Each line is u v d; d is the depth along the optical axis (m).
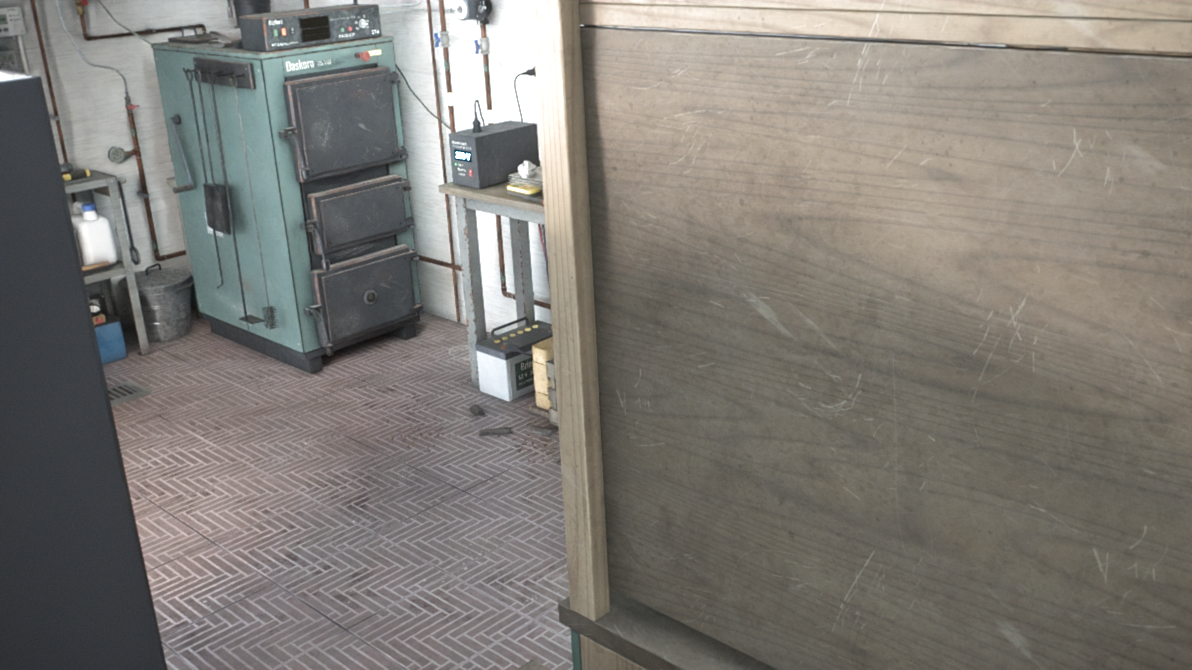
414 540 3.425
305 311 4.589
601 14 1.189
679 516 1.326
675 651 1.384
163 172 5.324
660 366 1.277
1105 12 0.846
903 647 1.151
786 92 1.059
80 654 1.119
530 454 3.925
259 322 4.823
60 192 1.012
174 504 3.708
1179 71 0.823
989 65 0.918
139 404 4.494
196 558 3.387
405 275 4.845
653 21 1.144
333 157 4.469
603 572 1.439
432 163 5.008
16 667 1.076
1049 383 0.961
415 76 4.916
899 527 1.111
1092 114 0.873
